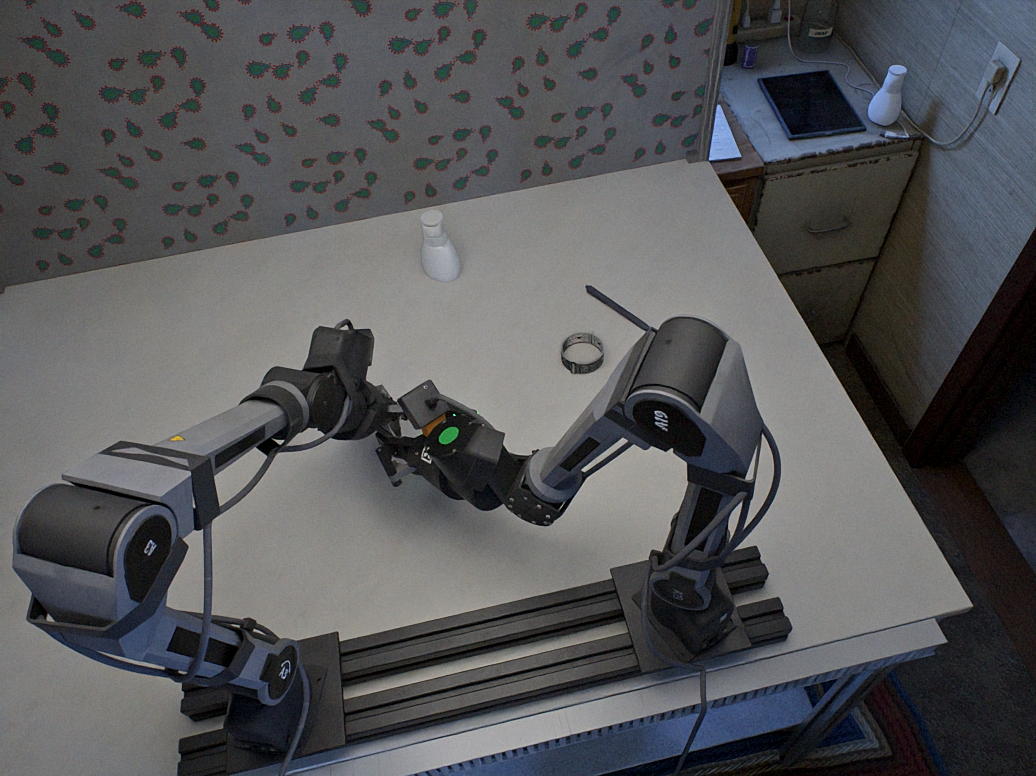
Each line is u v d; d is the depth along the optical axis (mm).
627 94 1331
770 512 1014
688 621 817
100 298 1334
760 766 1634
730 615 829
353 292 1305
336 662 884
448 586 980
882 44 1845
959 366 1760
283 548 1026
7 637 975
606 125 1371
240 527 1049
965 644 1764
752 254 1301
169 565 549
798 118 1775
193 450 596
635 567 930
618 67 1288
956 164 1666
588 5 1195
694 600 773
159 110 1181
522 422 1124
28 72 1099
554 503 782
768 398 1123
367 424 888
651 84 1326
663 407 552
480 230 1378
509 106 1301
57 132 1174
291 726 824
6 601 1005
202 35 1109
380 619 959
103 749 887
